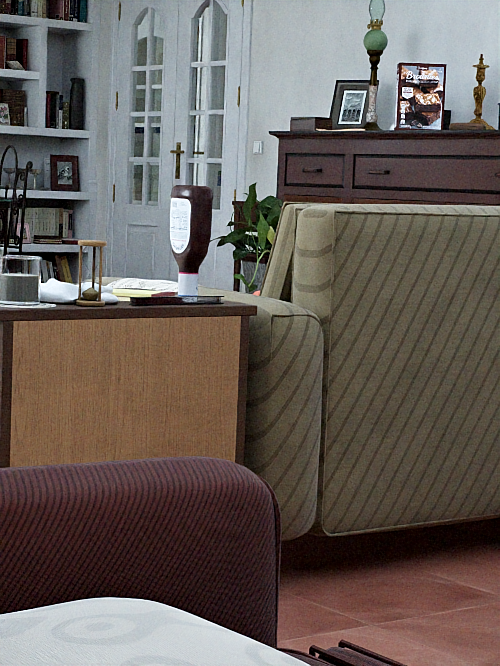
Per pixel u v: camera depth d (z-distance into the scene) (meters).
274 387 3.213
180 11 8.718
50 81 9.666
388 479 3.420
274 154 8.062
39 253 9.744
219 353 3.120
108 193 9.370
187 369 3.078
